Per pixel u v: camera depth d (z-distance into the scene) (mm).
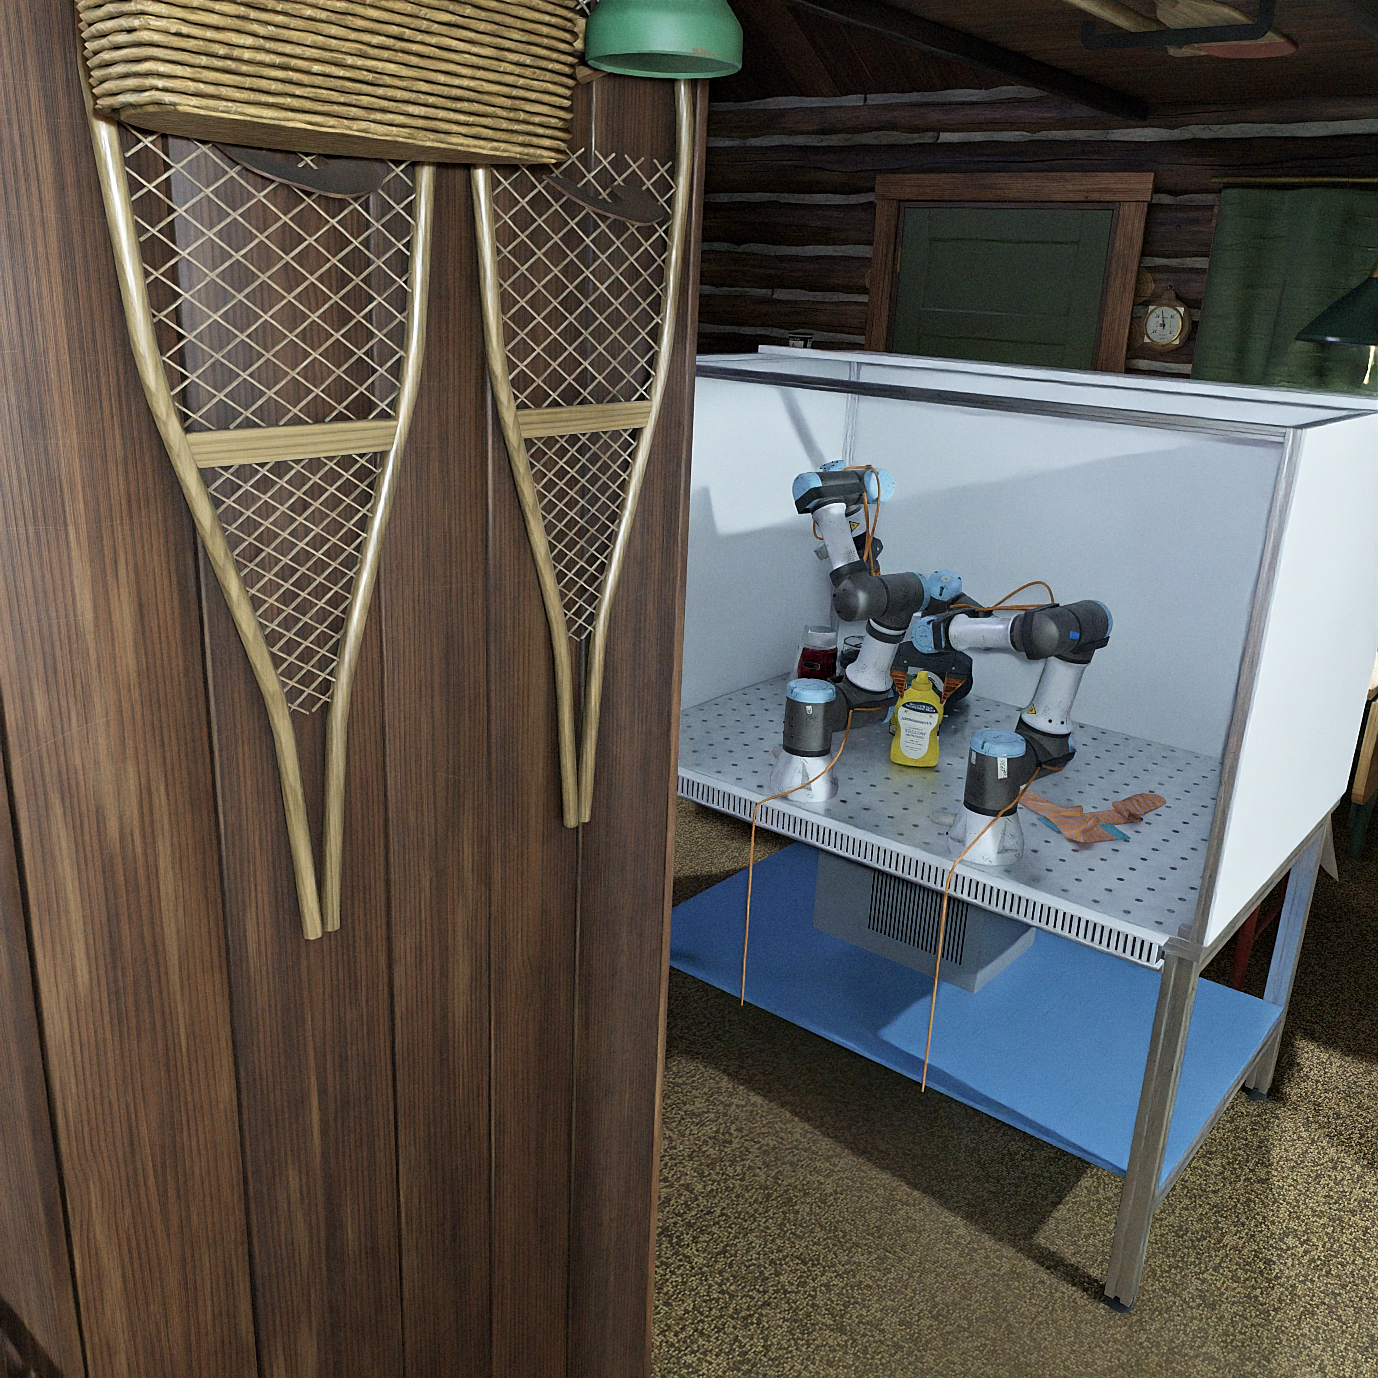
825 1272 2176
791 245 5485
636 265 1331
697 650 2773
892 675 2447
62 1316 1091
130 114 726
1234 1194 2415
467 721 1308
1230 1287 2187
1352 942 3394
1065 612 2025
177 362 976
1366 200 4013
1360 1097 2731
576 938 1542
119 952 1053
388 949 1296
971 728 2758
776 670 3040
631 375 1385
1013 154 4764
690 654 2756
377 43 778
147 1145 1118
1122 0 2908
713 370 2217
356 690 1185
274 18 722
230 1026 1160
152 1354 1174
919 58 4773
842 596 2198
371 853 1247
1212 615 2597
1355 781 3108
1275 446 2453
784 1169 2422
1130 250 4540
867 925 2749
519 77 869
